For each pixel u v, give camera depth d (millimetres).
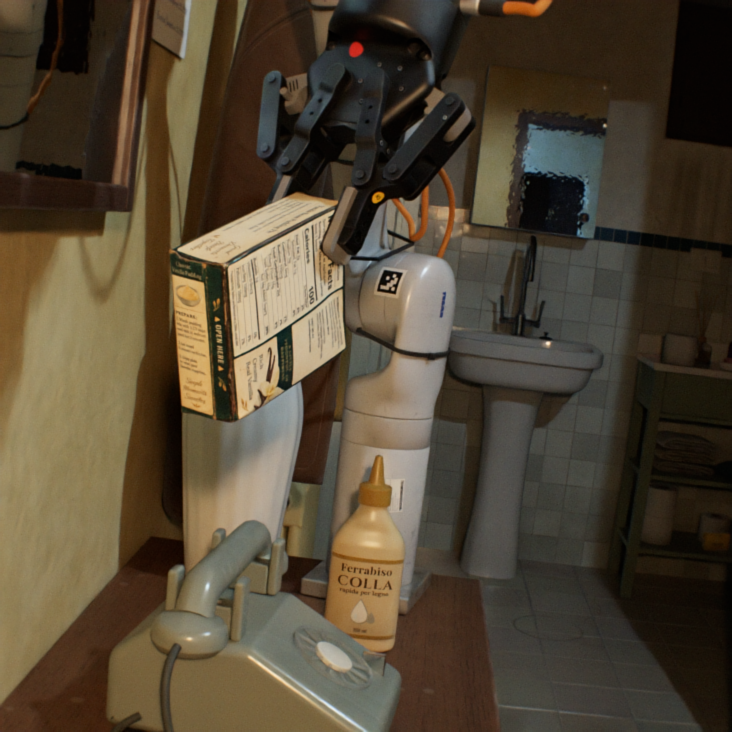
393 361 1100
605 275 4111
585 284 4119
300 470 1298
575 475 4202
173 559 1207
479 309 4154
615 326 4129
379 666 851
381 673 852
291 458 1133
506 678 3065
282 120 656
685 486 4181
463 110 603
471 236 4125
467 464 4222
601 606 3779
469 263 4137
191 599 742
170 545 1255
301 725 763
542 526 4232
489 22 4031
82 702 831
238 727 771
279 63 1248
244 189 1251
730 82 4166
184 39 1155
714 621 3722
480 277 4140
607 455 4186
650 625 3626
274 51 1250
